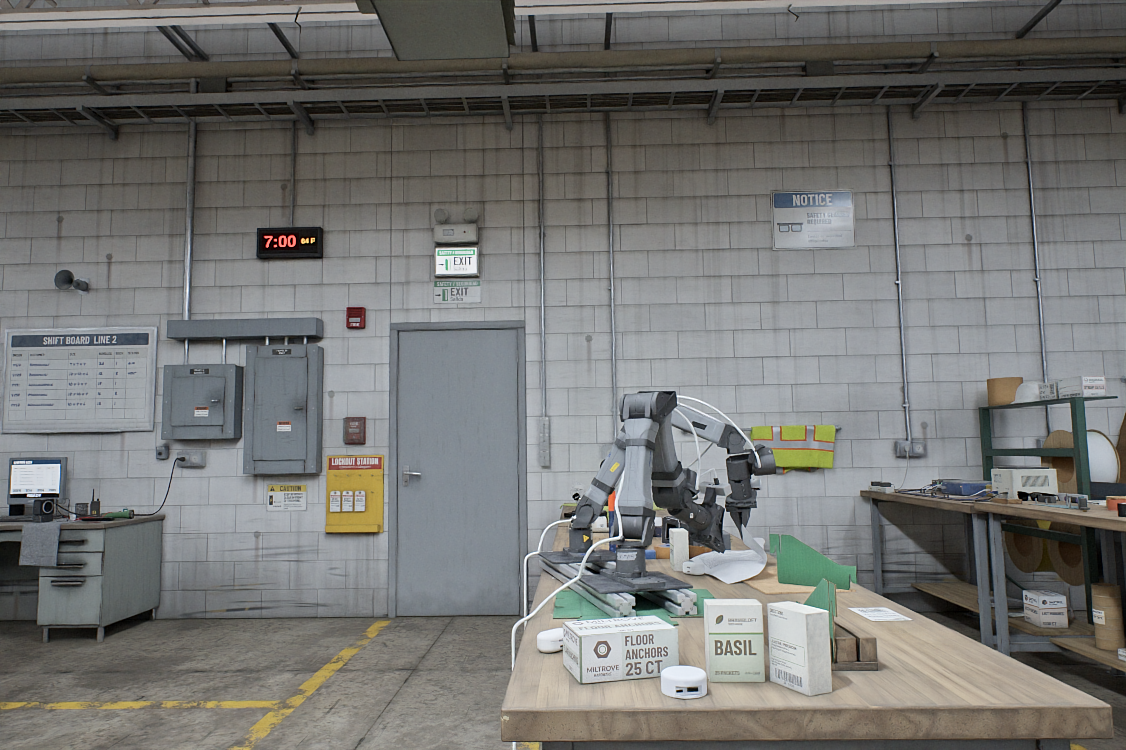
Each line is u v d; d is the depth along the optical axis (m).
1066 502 3.401
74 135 5.777
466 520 5.423
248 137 5.738
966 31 5.667
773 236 5.553
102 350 5.593
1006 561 5.290
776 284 5.521
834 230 5.545
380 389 5.525
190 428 5.384
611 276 5.536
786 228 5.556
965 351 5.438
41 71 5.458
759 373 5.462
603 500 1.957
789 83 5.269
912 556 5.310
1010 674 1.057
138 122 5.687
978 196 5.544
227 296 5.623
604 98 5.443
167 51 5.823
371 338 5.564
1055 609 3.884
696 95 5.427
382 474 5.456
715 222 5.578
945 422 5.393
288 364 5.400
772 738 0.935
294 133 5.711
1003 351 5.431
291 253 5.570
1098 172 5.537
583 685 1.036
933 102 5.537
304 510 5.453
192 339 5.548
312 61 5.412
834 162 5.597
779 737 0.935
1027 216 5.520
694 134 5.647
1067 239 5.496
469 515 5.426
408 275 5.602
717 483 1.896
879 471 5.373
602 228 5.597
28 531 4.760
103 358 5.586
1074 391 4.367
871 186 5.573
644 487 1.612
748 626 1.045
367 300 5.592
